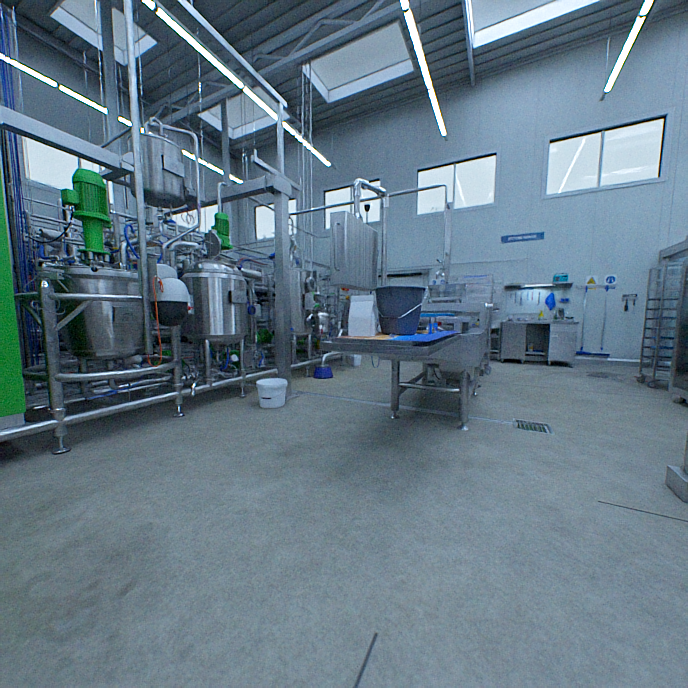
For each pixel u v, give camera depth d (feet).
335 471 6.070
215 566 3.747
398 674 2.622
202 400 11.174
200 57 20.519
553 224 20.683
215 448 7.105
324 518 4.650
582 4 16.949
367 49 20.774
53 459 6.524
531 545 4.117
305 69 21.691
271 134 29.136
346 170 27.423
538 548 4.064
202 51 14.741
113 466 6.232
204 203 12.078
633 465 6.373
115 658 2.735
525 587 3.474
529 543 4.153
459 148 22.972
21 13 17.476
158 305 7.201
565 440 7.662
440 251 24.256
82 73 21.077
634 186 18.635
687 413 9.895
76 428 8.332
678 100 17.457
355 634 2.951
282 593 3.385
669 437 7.886
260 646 2.840
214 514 4.733
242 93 23.646
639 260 18.821
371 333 5.250
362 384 13.962
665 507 4.959
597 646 2.853
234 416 9.395
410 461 6.506
